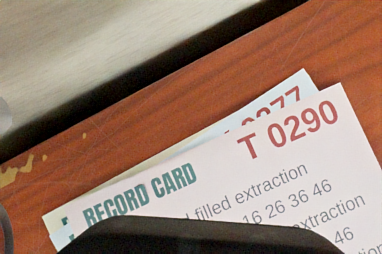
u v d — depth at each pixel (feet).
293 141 1.228
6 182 1.246
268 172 1.221
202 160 1.227
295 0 1.590
